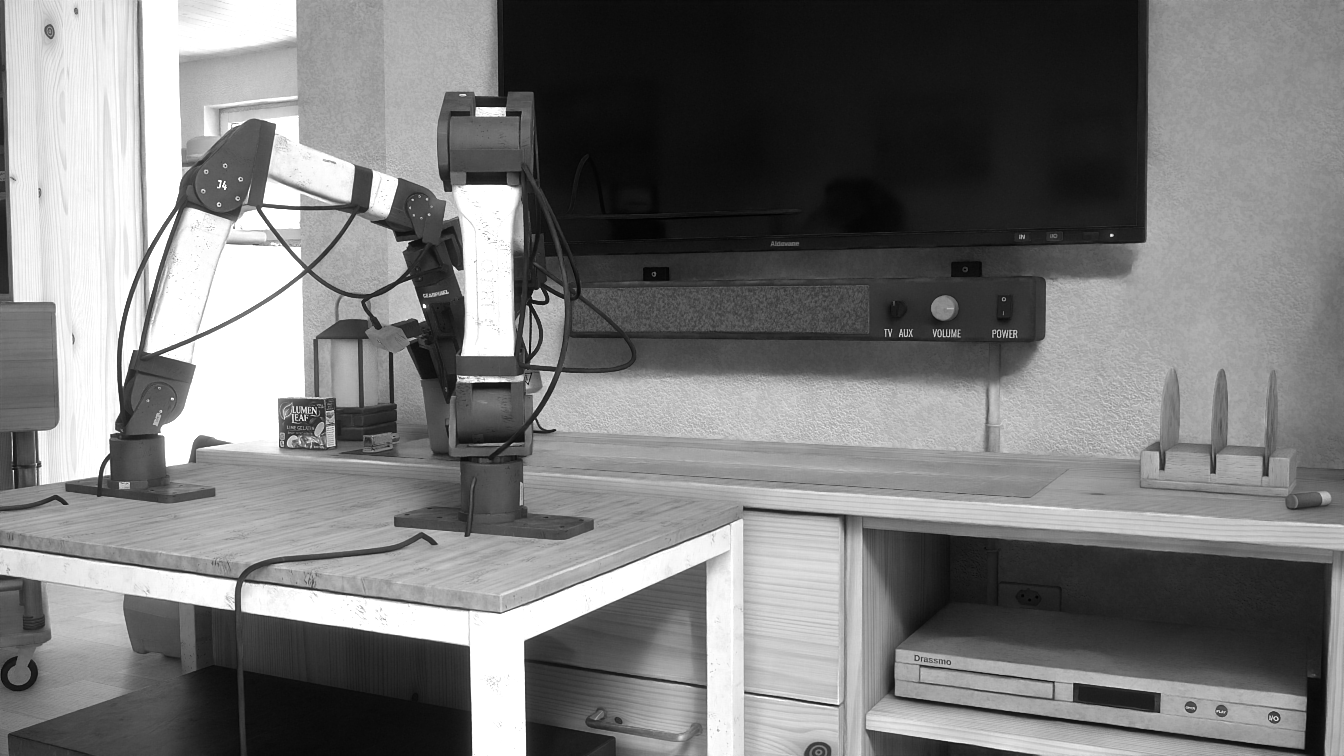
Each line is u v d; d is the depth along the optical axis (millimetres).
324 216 2232
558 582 1050
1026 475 1460
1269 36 1534
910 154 1671
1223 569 1596
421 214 1627
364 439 1717
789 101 1744
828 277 1813
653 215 1821
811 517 1380
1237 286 1569
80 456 3242
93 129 3253
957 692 1405
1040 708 1364
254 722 1436
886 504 1329
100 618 2889
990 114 1621
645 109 1846
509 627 986
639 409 1967
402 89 2138
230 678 1604
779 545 1399
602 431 1999
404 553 1133
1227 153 1565
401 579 1028
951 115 1643
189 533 1233
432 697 1633
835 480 1434
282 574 1078
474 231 1218
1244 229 1561
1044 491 1345
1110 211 1561
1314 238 1526
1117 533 1225
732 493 1410
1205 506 1240
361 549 1122
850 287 1698
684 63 1813
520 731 1003
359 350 1856
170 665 2516
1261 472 1297
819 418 1833
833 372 1819
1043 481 1412
